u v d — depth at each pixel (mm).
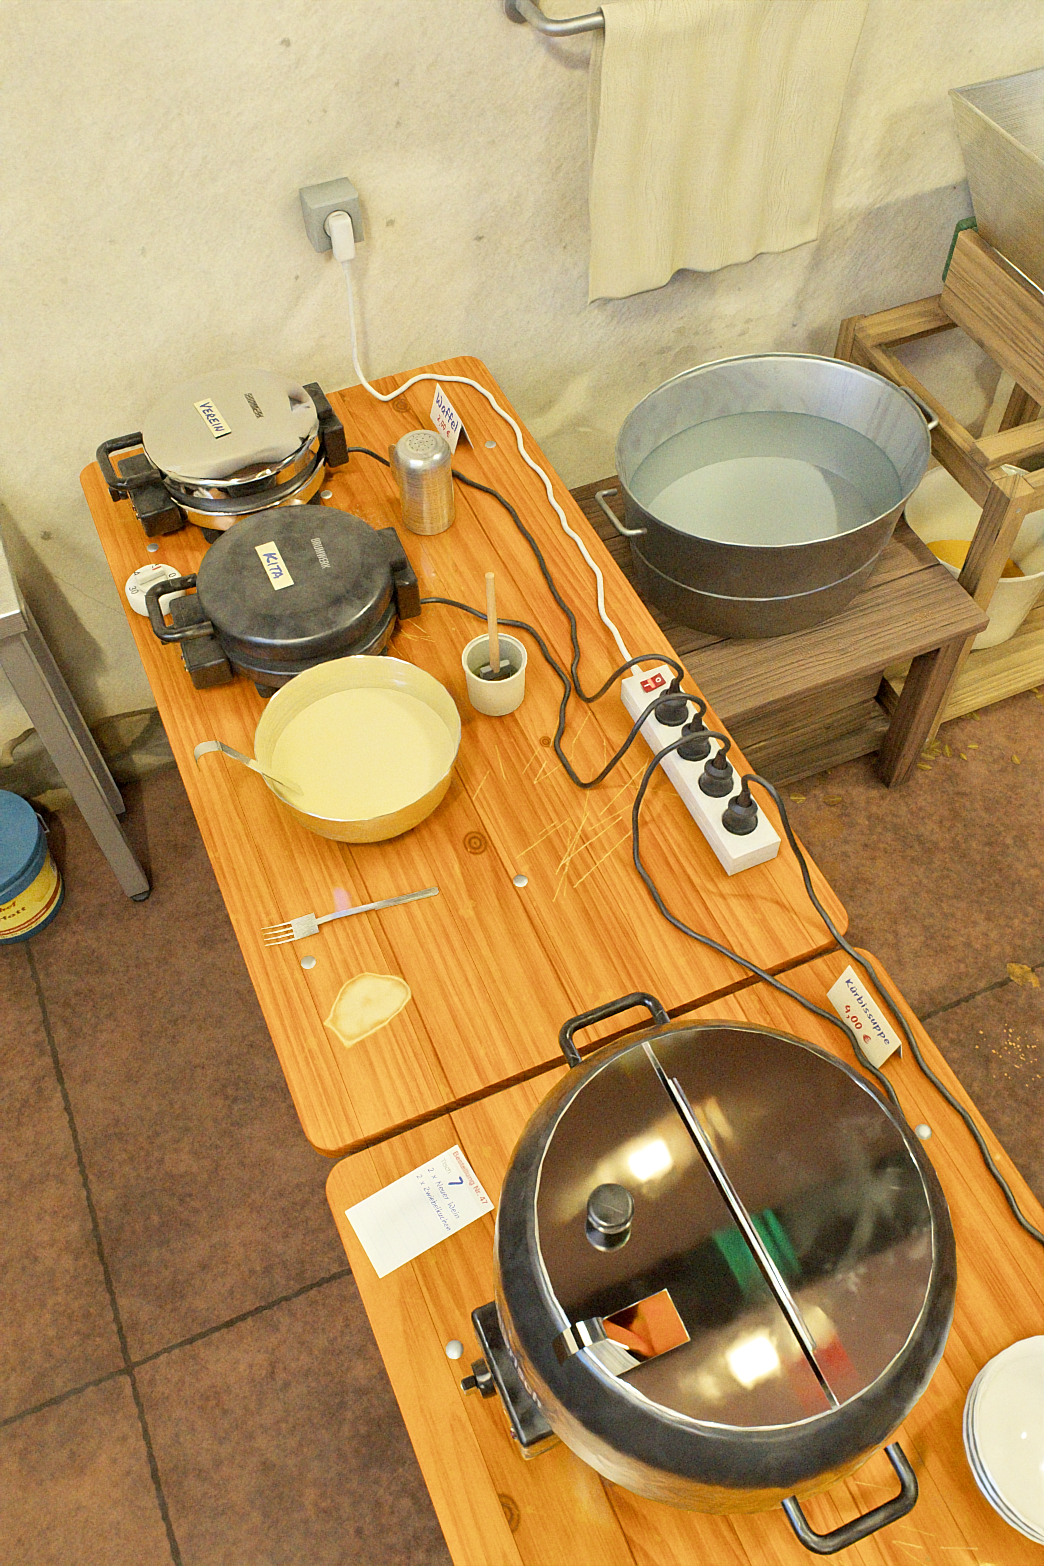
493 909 1363
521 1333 882
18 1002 2156
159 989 2165
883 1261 863
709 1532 1033
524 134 1721
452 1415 1086
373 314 1842
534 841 1411
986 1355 1105
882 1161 901
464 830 1421
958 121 1840
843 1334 837
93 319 1677
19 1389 1813
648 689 1473
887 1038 1228
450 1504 1048
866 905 2232
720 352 2178
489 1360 1005
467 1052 1272
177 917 2243
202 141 1557
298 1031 1288
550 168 1777
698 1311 847
